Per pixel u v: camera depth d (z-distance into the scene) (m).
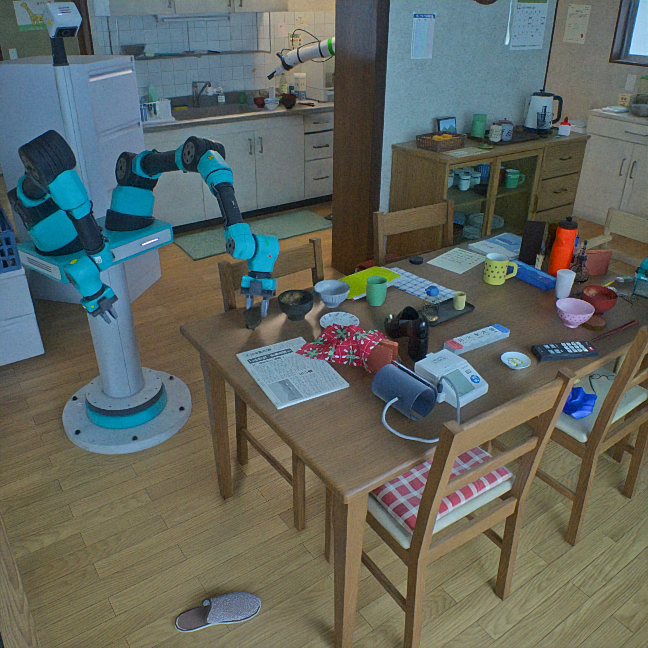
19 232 3.275
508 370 1.578
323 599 1.748
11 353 2.848
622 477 2.192
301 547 1.918
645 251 4.185
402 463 1.264
